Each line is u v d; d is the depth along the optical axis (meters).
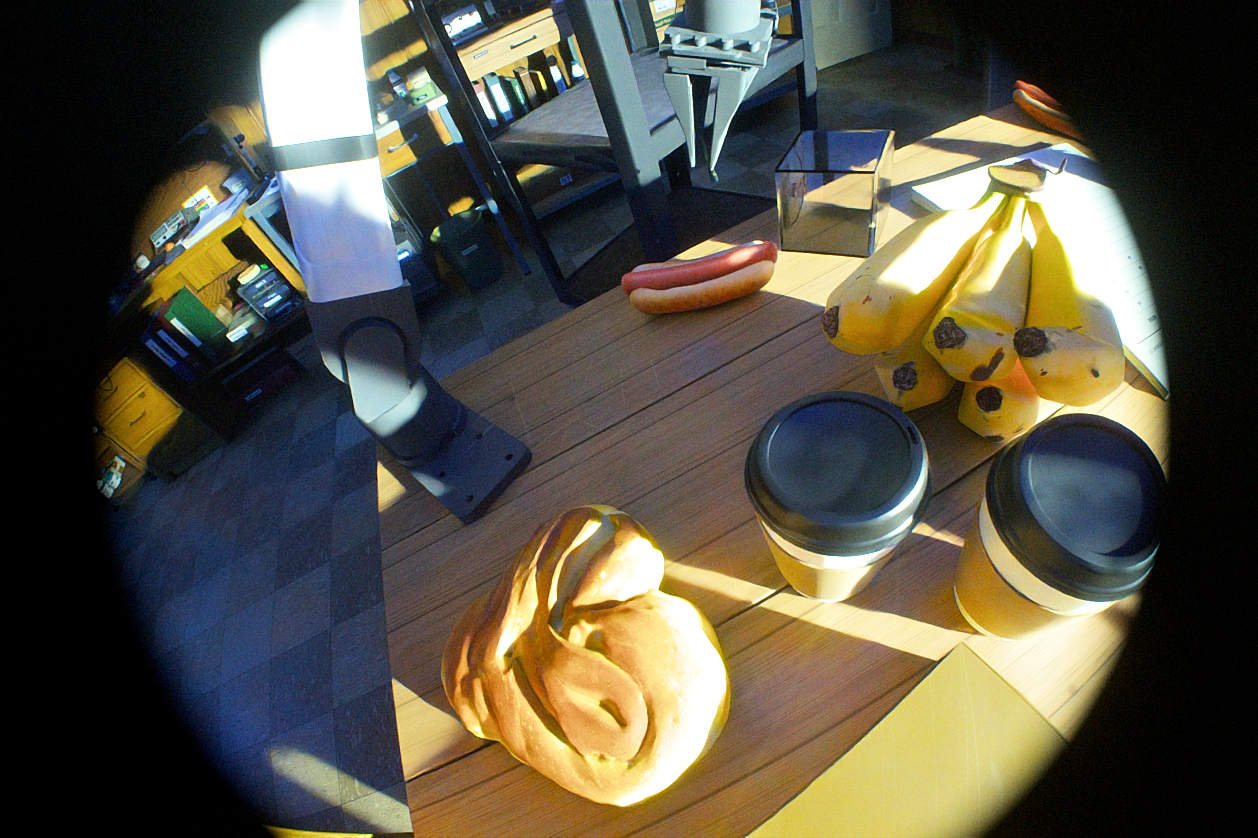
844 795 0.151
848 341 0.249
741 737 0.206
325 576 1.319
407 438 0.344
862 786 0.151
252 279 1.697
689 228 1.502
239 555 1.492
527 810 0.210
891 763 0.152
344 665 1.120
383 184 2.181
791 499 0.157
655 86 1.053
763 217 0.453
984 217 0.234
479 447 0.357
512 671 0.211
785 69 1.003
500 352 0.443
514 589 0.235
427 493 0.359
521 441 0.363
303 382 2.071
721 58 0.308
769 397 0.319
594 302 0.447
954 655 0.164
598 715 0.186
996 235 0.223
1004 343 0.201
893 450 0.156
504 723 0.199
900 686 0.199
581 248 2.023
